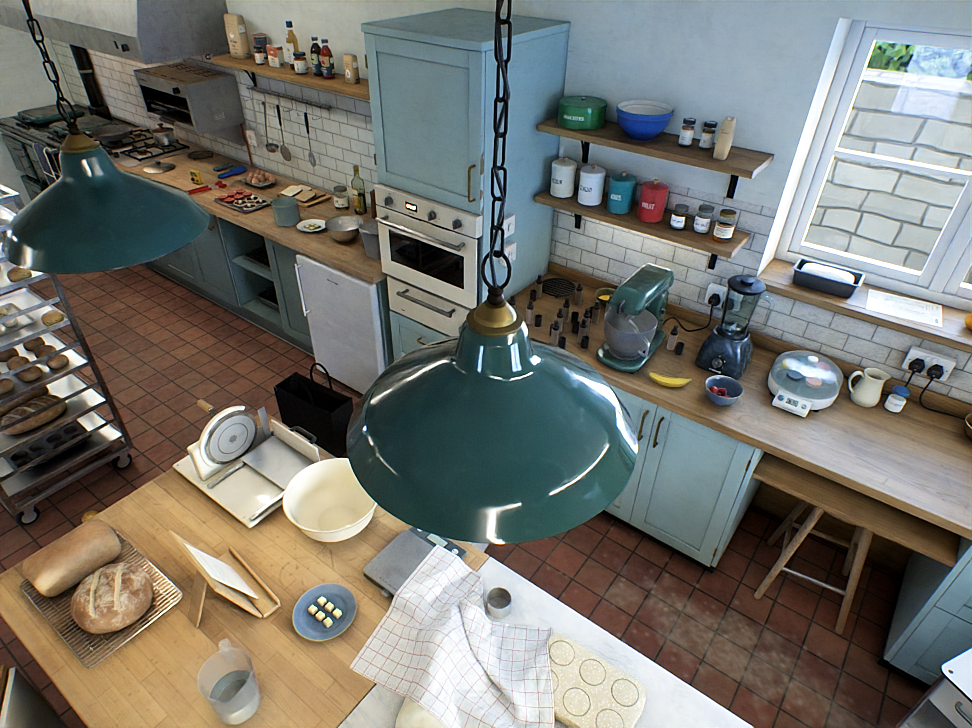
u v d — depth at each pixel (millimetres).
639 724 1483
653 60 2458
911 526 2188
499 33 501
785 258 2733
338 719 1483
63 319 2822
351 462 706
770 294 2619
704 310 2839
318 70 3397
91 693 1527
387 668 1580
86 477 3287
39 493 3008
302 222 3658
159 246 1106
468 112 2388
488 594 1701
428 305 2982
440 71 2376
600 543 2988
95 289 4832
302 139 3979
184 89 3877
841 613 2592
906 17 1948
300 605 1701
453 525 625
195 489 2047
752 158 2308
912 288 2492
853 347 2517
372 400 731
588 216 2716
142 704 1507
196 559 1591
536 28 2442
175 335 4347
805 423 2343
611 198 2668
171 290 4836
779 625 2665
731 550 2966
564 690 1511
